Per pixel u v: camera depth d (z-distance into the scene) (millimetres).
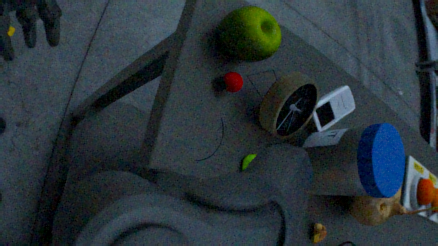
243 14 406
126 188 131
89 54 1227
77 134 1193
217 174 443
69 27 1184
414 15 2936
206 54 444
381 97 2290
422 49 2915
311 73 552
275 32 423
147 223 124
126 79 717
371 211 500
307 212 528
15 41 1068
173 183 238
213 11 454
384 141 389
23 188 1075
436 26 2779
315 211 539
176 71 420
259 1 1701
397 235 695
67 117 1176
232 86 435
